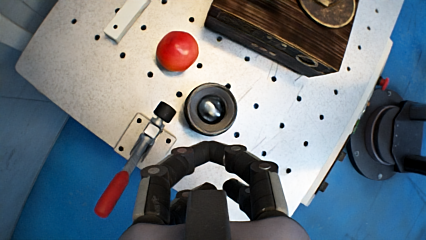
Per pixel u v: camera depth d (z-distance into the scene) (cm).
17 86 56.0
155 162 35.5
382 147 120.0
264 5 32.4
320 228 131.0
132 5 36.8
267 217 12.1
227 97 36.6
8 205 86.4
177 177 18.5
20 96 60.1
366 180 134.9
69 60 37.6
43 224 108.3
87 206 112.1
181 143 40.8
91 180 112.2
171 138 35.8
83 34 37.8
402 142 120.6
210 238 8.0
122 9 36.6
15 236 105.3
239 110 42.1
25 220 106.5
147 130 25.5
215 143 21.5
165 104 26.4
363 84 45.7
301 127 43.8
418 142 123.0
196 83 40.9
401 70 137.6
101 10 38.1
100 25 38.2
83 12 37.6
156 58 39.8
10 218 94.5
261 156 42.8
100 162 112.8
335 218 132.3
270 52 38.9
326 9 33.2
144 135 26.1
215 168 41.7
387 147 120.6
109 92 38.8
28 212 106.8
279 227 11.2
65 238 110.3
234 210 42.4
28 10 43.0
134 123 35.0
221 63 41.4
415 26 139.9
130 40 39.1
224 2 31.6
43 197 108.2
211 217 9.0
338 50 34.3
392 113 120.6
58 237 109.6
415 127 122.2
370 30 45.9
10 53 45.7
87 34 37.9
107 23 38.4
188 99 35.8
